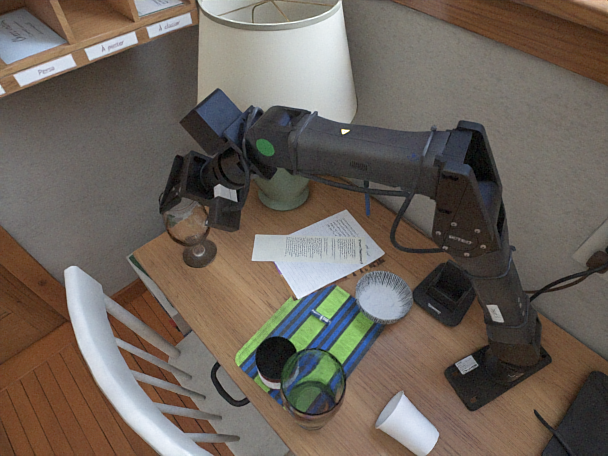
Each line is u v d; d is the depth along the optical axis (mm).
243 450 809
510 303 458
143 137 1132
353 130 410
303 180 776
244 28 482
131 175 1181
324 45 522
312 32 500
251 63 509
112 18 698
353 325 674
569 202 555
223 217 518
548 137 525
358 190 412
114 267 1358
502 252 406
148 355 718
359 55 697
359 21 653
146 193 1266
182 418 1251
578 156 508
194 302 703
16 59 599
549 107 501
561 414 584
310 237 799
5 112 833
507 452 551
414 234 809
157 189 1290
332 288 721
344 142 398
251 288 723
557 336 666
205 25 518
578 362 636
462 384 604
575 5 383
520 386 611
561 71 466
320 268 749
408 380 618
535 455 548
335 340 657
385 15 608
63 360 1365
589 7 375
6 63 591
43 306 1328
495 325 498
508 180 612
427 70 609
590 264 558
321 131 416
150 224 1362
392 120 728
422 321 684
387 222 829
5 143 870
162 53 1019
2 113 830
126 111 1044
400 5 579
